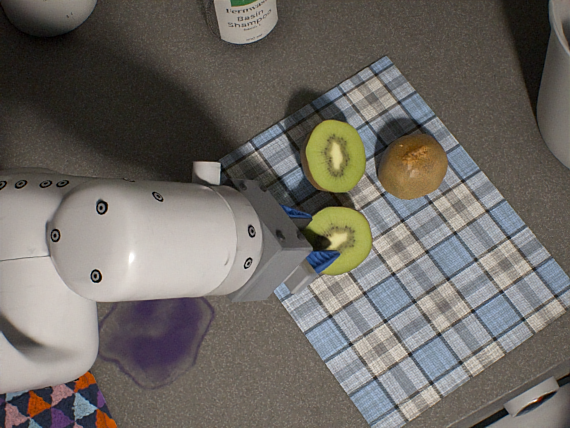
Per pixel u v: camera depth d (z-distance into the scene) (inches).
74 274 28.35
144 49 42.06
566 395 46.38
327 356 37.46
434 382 36.96
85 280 28.18
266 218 32.90
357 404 36.84
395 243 38.76
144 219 27.90
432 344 37.42
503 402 37.79
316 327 37.84
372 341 37.57
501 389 36.83
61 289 29.67
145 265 27.97
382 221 39.07
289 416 36.88
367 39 41.73
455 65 41.16
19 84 41.81
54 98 41.52
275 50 41.76
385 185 39.20
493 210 39.00
